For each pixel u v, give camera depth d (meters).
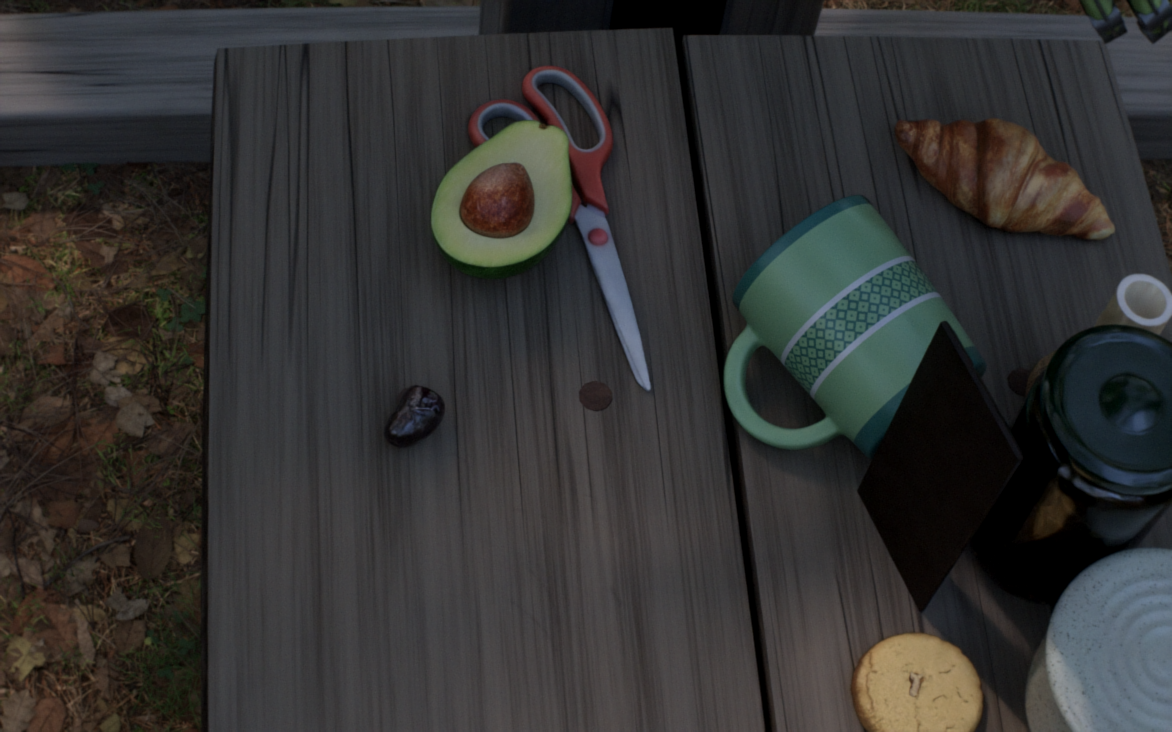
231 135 1.053
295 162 1.048
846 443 0.991
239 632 0.911
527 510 0.956
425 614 0.924
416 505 0.952
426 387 0.962
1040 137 1.104
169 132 1.930
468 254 0.980
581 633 0.926
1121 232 1.075
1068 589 0.869
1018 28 2.056
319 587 0.926
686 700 0.914
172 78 1.920
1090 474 0.827
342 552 0.936
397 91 1.078
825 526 0.967
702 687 0.918
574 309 1.017
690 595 0.941
